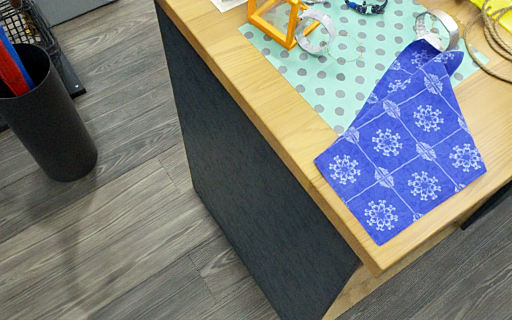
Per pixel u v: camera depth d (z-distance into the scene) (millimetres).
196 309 1442
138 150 1721
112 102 1827
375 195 618
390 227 597
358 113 683
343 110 687
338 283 801
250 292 1471
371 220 601
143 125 1776
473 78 722
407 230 597
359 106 691
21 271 1492
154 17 2059
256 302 1456
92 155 1650
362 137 655
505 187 1221
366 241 588
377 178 629
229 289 1474
